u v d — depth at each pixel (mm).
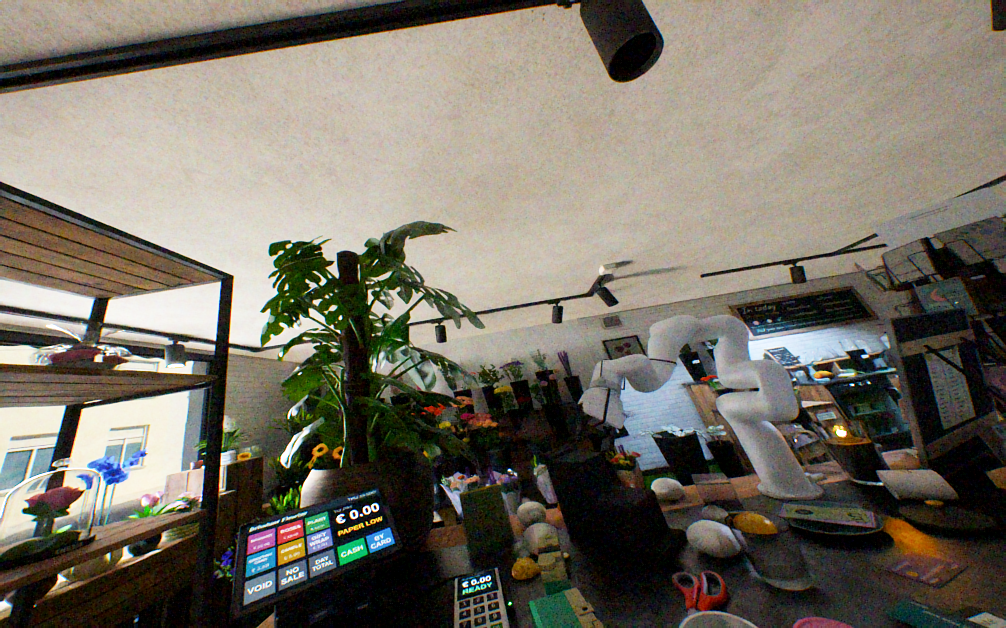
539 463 2387
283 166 951
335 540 545
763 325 3721
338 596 483
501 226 1494
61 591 1217
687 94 936
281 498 2335
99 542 530
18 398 621
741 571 507
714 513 656
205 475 693
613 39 542
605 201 1430
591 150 1098
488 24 677
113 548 511
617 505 641
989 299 1163
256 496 2174
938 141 1397
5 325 1623
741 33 785
